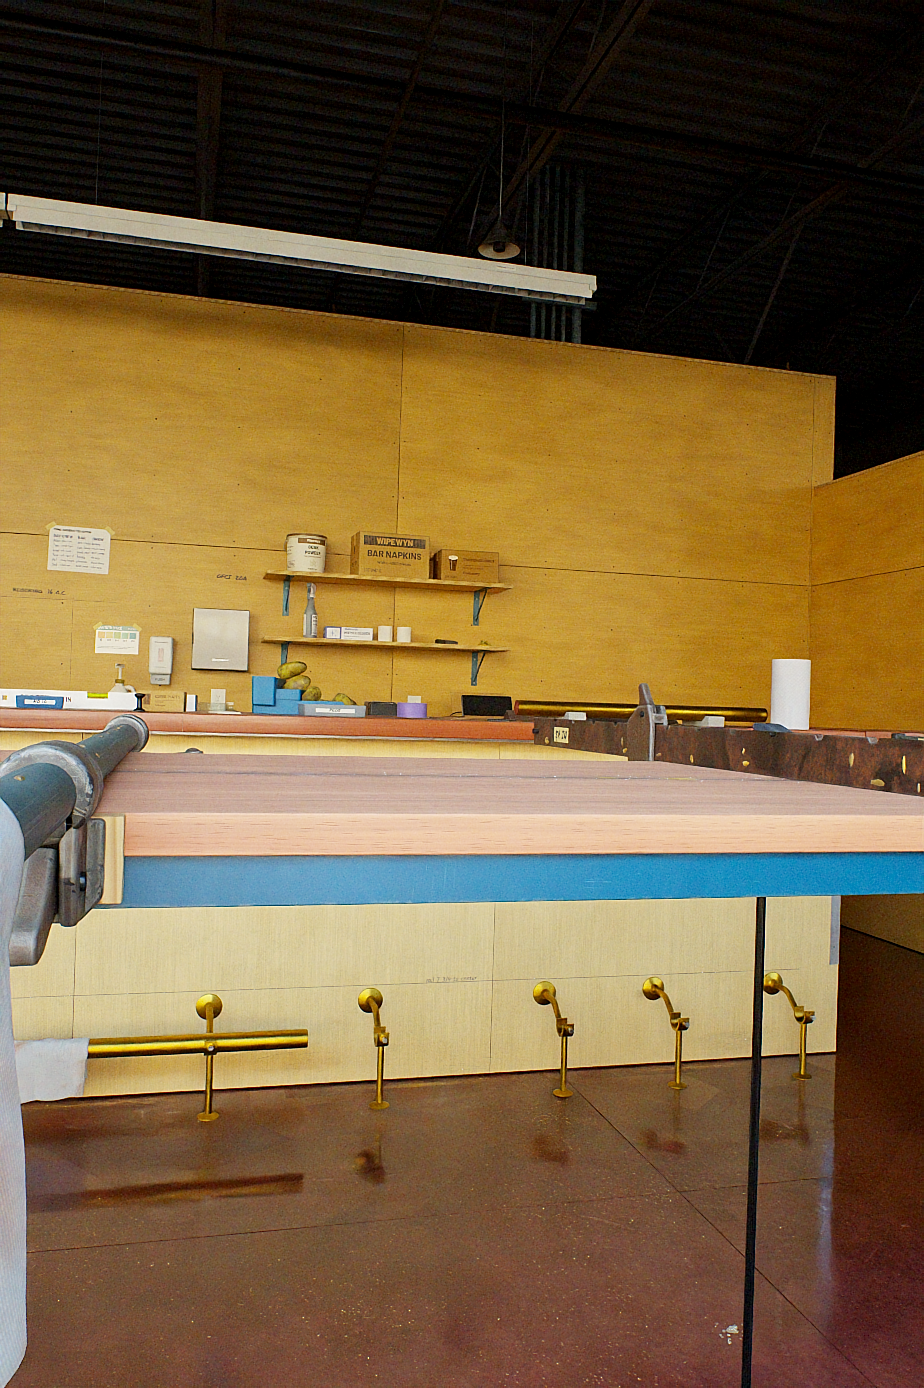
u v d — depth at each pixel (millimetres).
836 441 8962
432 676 5596
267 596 5377
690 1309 2016
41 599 5102
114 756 839
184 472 5274
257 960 3098
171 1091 3035
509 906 3295
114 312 5190
